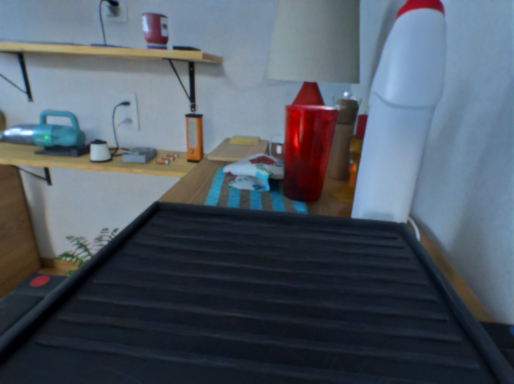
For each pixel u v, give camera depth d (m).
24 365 0.123
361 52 1.024
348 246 0.222
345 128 0.591
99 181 1.417
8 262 1.415
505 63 0.310
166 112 1.267
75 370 0.122
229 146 0.823
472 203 0.346
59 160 1.112
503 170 0.300
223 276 0.180
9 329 0.135
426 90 0.244
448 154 0.407
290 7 0.624
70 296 0.161
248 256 0.204
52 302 0.150
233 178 0.591
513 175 0.287
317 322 0.150
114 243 0.202
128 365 0.125
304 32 0.615
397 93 0.250
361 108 0.956
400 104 0.251
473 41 0.370
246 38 1.135
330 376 0.123
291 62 0.636
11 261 1.431
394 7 0.698
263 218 0.258
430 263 0.196
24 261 1.503
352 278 0.186
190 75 1.199
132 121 1.289
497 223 0.303
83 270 0.173
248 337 0.139
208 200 0.489
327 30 0.608
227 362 0.127
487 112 0.333
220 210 0.260
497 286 0.296
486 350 0.136
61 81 1.264
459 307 0.160
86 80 1.252
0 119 1.321
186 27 1.142
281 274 0.187
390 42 0.260
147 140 1.320
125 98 1.253
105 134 1.329
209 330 0.142
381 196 0.292
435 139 0.448
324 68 0.624
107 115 1.297
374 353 0.134
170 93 1.237
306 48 0.619
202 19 1.126
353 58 0.650
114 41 1.185
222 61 1.163
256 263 0.194
